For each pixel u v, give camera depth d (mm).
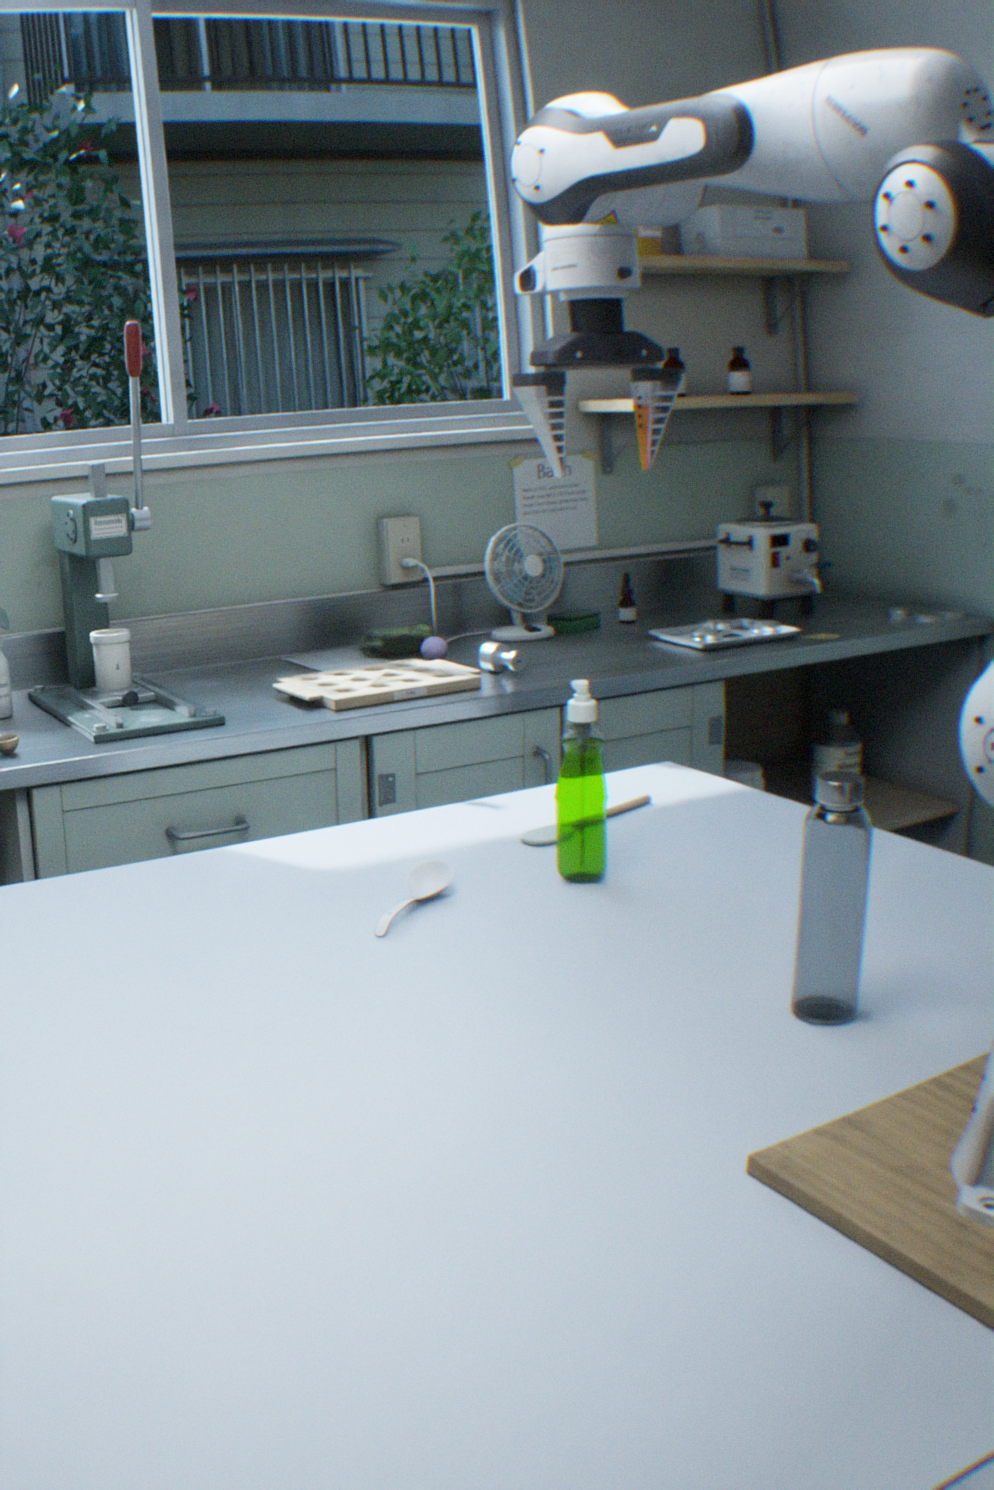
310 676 2376
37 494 2546
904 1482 612
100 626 2440
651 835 1720
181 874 1769
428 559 2751
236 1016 1342
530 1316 834
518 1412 746
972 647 2508
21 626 2582
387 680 2287
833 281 2747
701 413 2851
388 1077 1185
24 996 1439
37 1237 998
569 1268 878
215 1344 853
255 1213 1000
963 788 2574
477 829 1824
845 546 2861
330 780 2169
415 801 2209
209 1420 780
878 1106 974
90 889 1746
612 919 1468
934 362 2509
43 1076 1257
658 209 1100
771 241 2626
